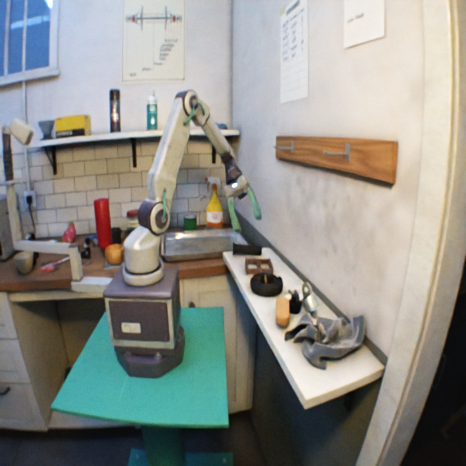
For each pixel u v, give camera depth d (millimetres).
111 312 691
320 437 778
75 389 648
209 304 1299
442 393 1034
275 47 986
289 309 729
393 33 434
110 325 703
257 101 1228
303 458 889
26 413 1173
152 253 724
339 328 604
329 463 717
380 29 463
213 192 1666
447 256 385
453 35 304
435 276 393
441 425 1156
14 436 1218
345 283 668
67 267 1168
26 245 712
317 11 681
